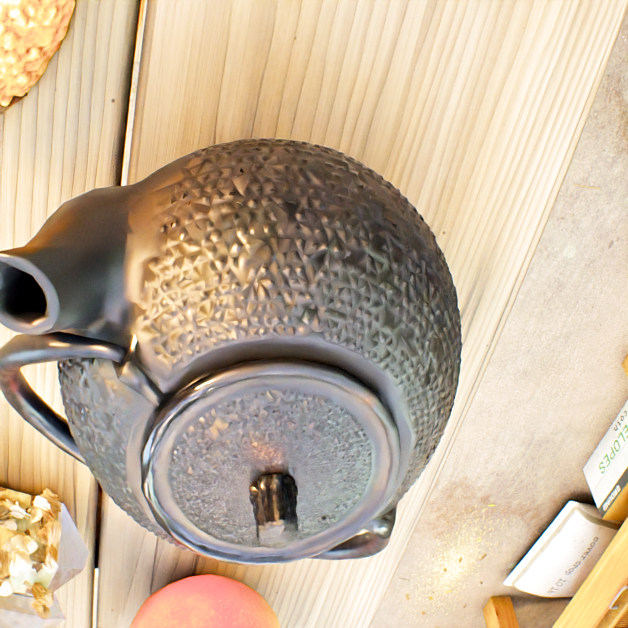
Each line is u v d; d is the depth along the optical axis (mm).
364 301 175
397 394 184
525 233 260
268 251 170
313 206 175
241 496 188
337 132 231
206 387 169
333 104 225
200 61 213
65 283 161
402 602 1943
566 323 1461
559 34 220
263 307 169
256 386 173
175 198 177
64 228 169
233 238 170
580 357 1519
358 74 221
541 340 1478
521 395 1558
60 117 216
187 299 170
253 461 181
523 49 221
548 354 1502
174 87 216
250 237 170
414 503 335
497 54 222
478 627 2076
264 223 172
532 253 265
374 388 182
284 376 172
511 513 1783
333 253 173
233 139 228
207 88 218
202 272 170
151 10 204
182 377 173
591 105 236
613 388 1585
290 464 183
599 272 1399
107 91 214
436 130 234
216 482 185
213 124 224
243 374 169
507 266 267
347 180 183
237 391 173
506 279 270
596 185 1288
